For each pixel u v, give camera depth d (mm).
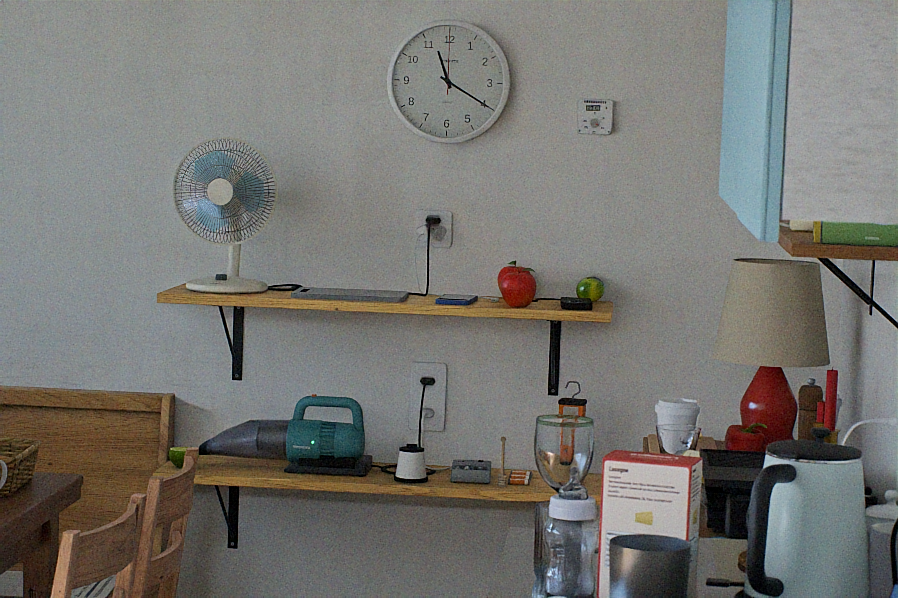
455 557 4770
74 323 4808
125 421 4777
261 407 4783
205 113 4733
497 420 4732
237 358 4774
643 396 4694
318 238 4734
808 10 1937
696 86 4619
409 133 4691
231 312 4769
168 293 4496
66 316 4808
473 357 4724
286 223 4738
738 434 4070
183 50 4725
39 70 4761
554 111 4655
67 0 4740
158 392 4803
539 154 4667
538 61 4648
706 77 4615
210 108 4731
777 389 4169
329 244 4733
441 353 4730
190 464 3990
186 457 4067
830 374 3819
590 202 4666
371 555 4789
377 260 4725
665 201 4649
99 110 4756
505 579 2736
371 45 4682
